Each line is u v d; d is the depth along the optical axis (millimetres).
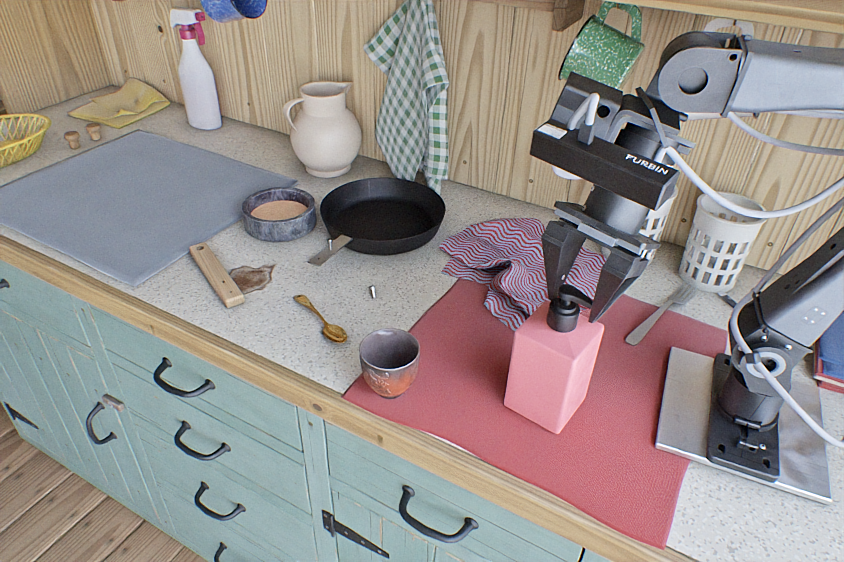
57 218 1091
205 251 1005
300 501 1043
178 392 962
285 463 997
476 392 795
